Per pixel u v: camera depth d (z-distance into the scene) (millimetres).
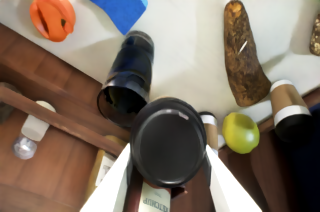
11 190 324
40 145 378
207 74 457
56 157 384
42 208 336
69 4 384
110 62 469
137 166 164
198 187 551
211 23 380
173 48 424
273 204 711
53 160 379
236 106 510
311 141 864
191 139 160
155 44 423
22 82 340
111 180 141
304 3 340
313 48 367
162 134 160
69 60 480
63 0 374
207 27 386
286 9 349
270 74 437
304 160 858
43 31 397
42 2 352
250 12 359
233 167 675
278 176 813
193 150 162
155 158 164
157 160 164
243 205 121
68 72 479
